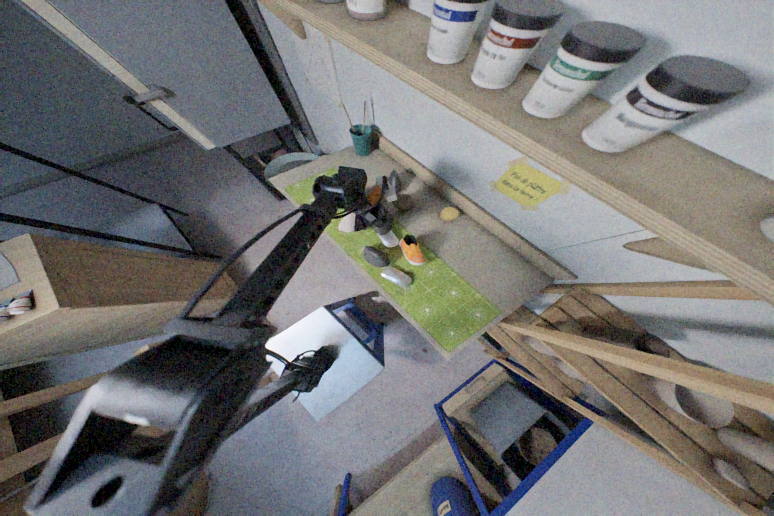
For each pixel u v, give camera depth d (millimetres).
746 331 315
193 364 128
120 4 515
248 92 823
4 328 464
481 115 234
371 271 537
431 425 1035
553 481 530
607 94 241
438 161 552
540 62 263
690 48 185
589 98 245
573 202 365
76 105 1289
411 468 810
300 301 1257
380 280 528
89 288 570
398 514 759
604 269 420
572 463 542
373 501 771
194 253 1156
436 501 727
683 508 392
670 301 368
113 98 1344
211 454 130
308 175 657
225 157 1692
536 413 811
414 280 529
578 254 440
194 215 1473
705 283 298
